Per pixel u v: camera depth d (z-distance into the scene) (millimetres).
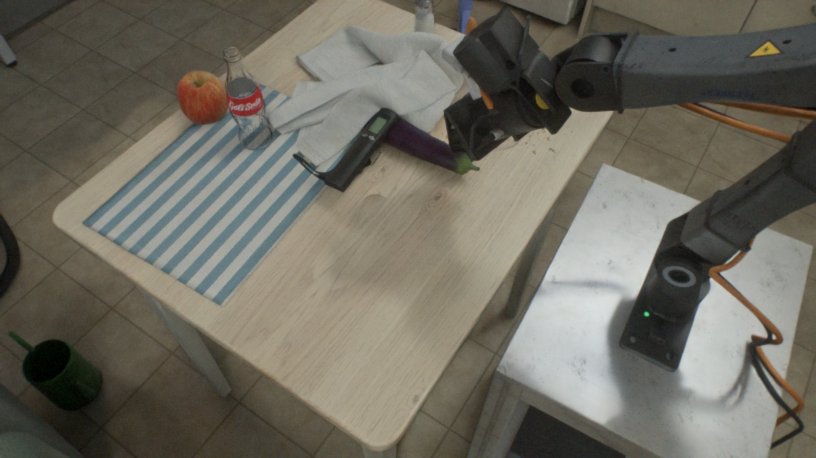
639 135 1980
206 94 912
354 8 1148
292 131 953
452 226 848
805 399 1459
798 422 721
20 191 1830
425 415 1434
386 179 898
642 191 926
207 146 933
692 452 697
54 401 1391
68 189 1836
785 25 1831
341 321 760
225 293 781
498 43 612
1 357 1514
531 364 760
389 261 813
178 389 1468
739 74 502
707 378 750
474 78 656
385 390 708
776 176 565
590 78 581
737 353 769
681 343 766
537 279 1656
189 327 1173
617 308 807
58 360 1449
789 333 786
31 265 1675
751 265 848
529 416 1181
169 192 879
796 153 548
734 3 1871
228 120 967
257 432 1408
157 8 2379
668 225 736
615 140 1966
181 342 1199
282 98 998
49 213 1782
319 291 786
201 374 1491
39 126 1993
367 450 884
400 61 1007
